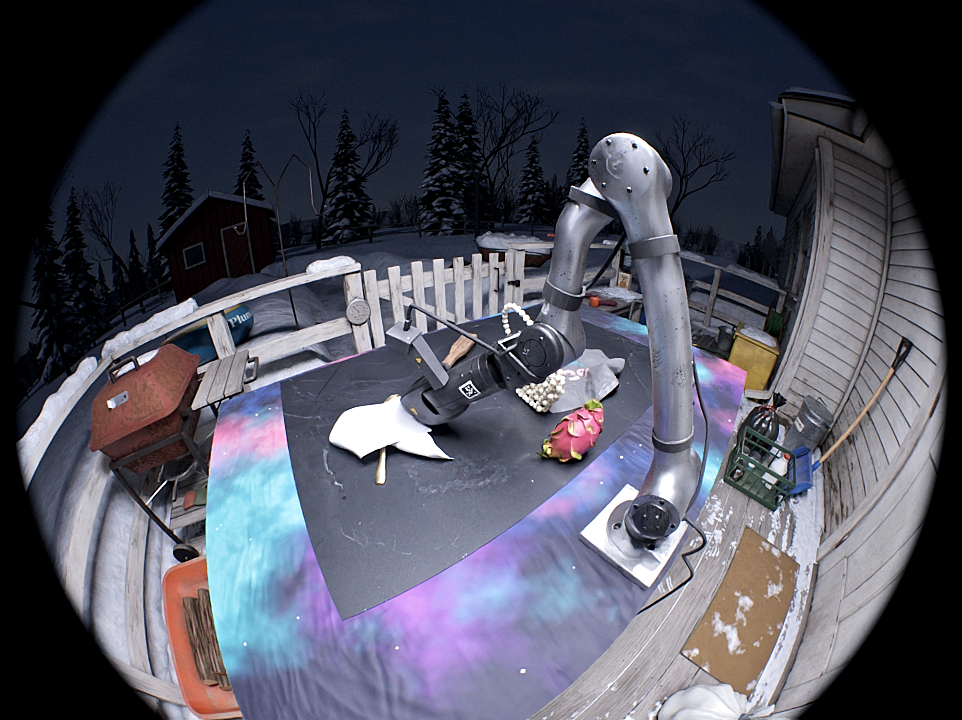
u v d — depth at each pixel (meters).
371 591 0.282
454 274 1.726
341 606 0.256
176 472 0.716
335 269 1.250
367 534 0.358
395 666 0.199
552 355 0.321
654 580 0.266
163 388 0.537
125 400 0.420
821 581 0.360
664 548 0.280
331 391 0.678
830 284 0.838
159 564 0.531
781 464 0.929
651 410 0.604
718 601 0.608
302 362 1.567
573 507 0.404
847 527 0.372
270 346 1.231
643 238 0.202
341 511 0.388
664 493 0.245
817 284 0.931
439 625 0.253
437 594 0.290
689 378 0.227
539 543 0.355
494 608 0.274
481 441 0.536
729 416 0.560
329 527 0.359
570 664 0.200
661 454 0.262
